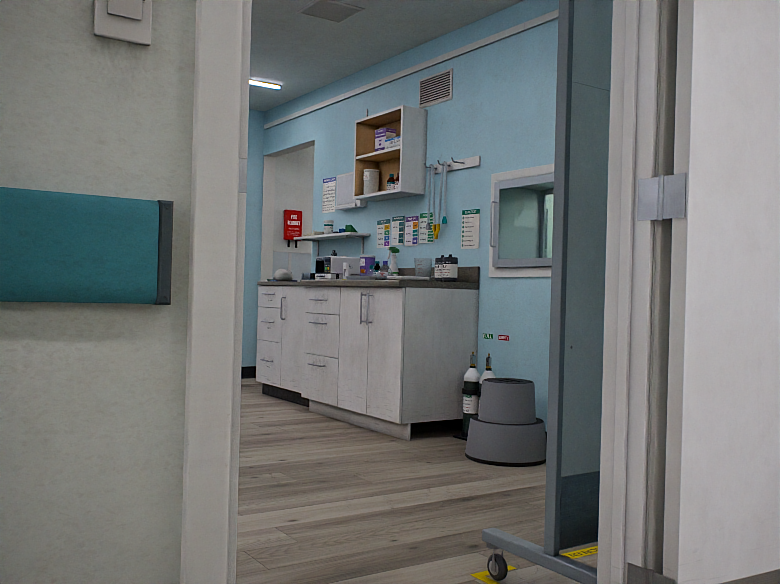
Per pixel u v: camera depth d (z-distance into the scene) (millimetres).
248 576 2252
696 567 1601
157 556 1076
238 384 1140
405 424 4421
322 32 5052
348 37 5136
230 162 1112
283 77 6145
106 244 1011
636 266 1681
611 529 1721
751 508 1687
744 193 1661
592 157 2147
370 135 5595
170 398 1082
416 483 3414
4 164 962
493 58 4618
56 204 977
